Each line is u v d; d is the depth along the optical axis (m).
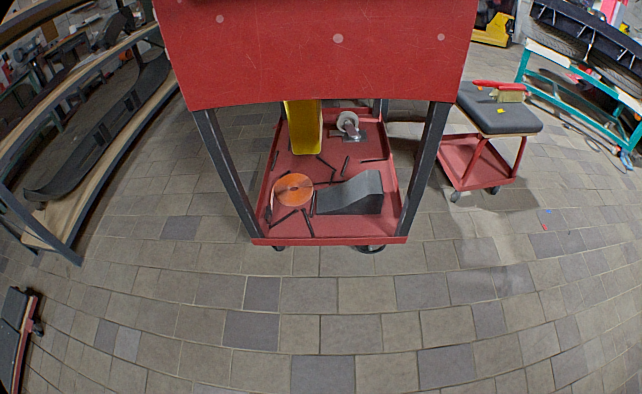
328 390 0.589
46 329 0.578
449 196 1.009
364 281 0.797
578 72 1.119
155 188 1.079
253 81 0.352
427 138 0.443
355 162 0.948
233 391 0.577
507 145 1.233
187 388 0.566
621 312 0.589
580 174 1.096
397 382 0.596
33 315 0.599
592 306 0.643
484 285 0.762
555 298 0.695
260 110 1.456
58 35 1.525
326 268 0.829
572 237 0.846
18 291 0.546
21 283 0.682
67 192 0.815
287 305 0.751
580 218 0.906
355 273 0.816
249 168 1.136
